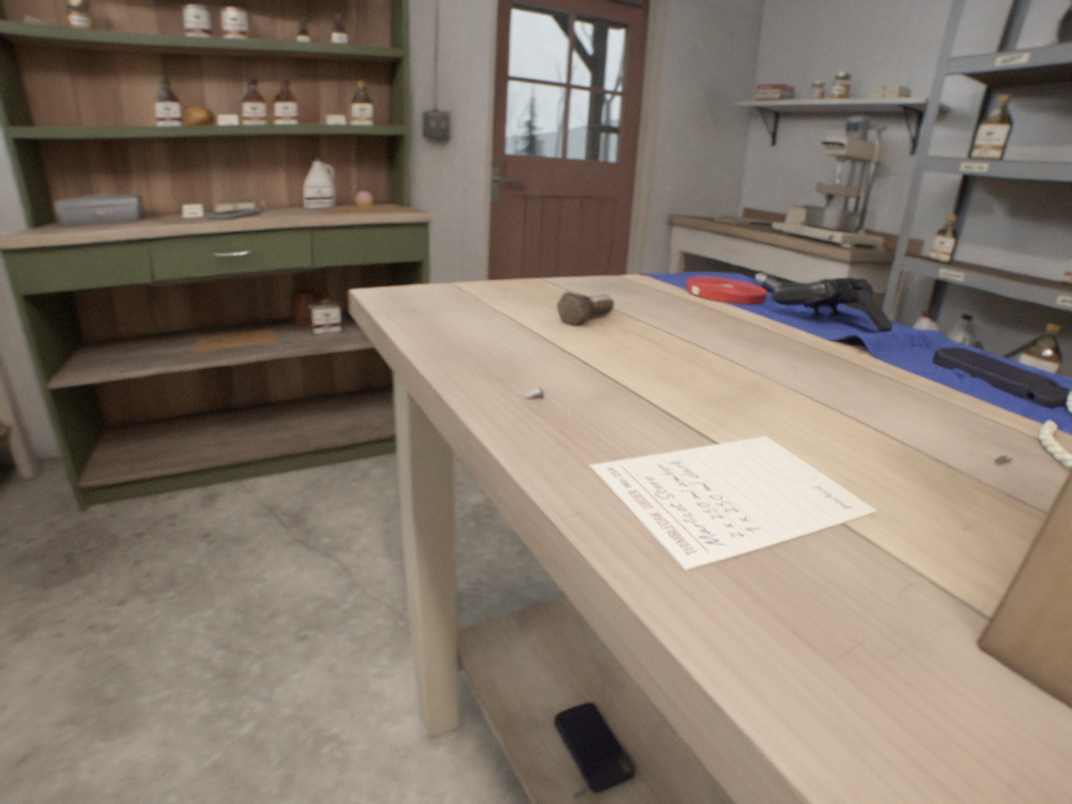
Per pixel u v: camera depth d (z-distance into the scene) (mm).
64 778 890
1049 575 185
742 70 2698
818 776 163
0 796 852
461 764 1016
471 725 1102
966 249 1978
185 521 1655
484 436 381
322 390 2363
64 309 1672
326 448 2016
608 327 654
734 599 243
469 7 2011
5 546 1450
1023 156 1739
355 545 1628
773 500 319
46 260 1349
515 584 1520
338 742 1035
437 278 2425
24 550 1443
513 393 453
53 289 1384
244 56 1728
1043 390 516
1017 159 1757
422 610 917
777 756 170
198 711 1056
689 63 2546
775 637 222
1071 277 1577
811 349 630
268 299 2112
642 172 2747
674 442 387
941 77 1591
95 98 1573
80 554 1456
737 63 2667
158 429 1991
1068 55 1307
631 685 962
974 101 1843
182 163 1775
